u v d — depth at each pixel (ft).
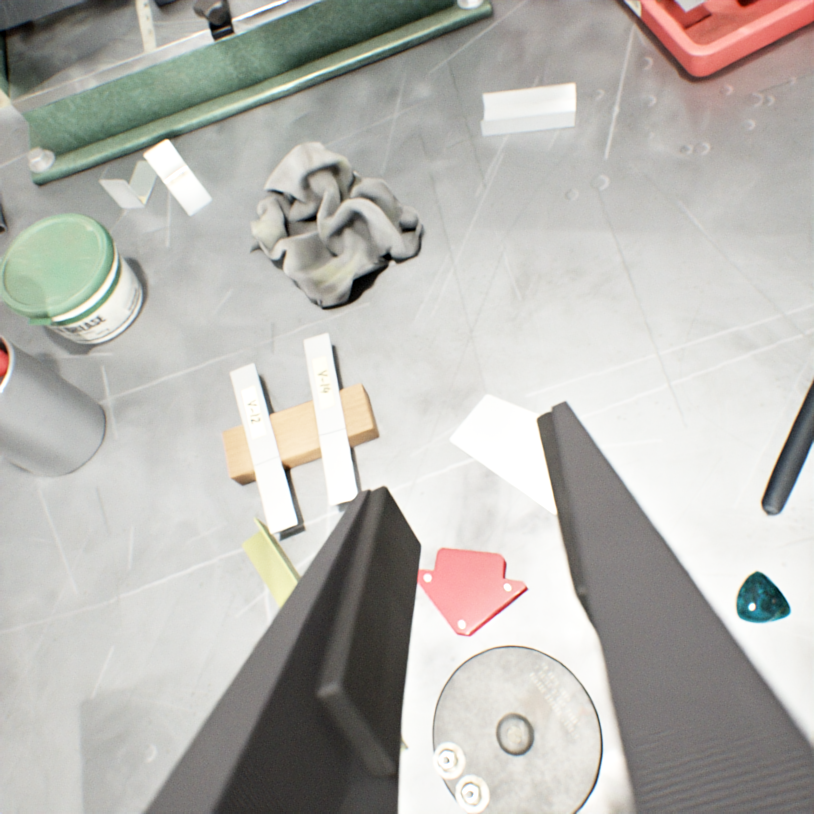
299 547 2.001
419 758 1.729
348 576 0.231
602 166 2.290
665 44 2.393
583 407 1.986
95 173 2.770
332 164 2.372
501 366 2.089
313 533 2.009
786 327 1.956
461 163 2.419
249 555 2.016
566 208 2.258
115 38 2.598
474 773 1.662
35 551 2.175
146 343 2.400
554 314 2.120
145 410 2.294
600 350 2.043
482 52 2.593
